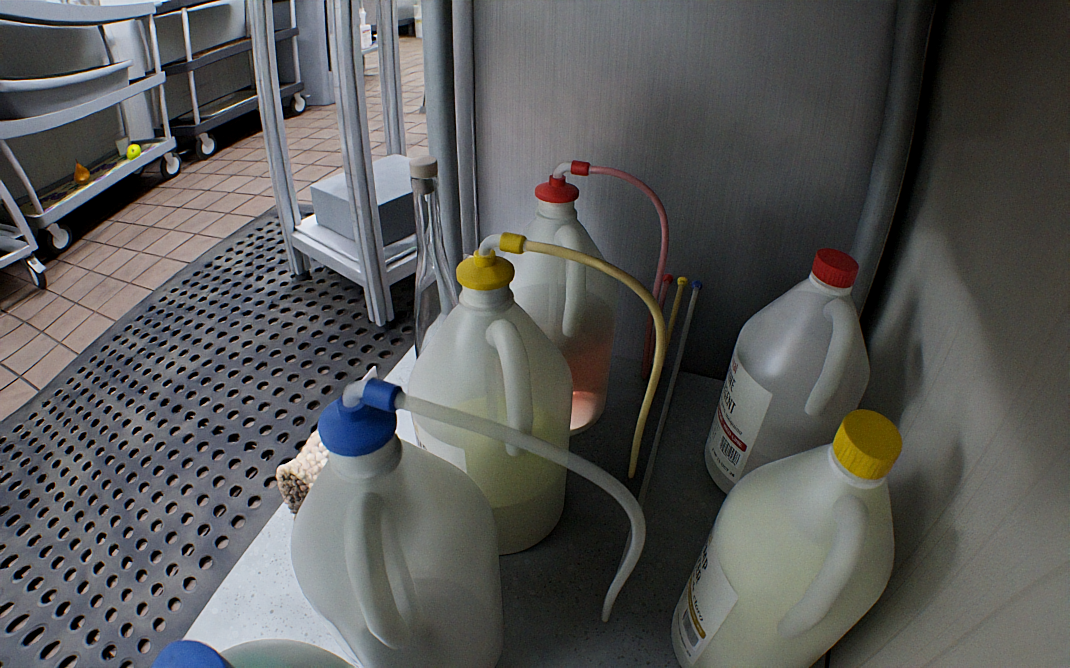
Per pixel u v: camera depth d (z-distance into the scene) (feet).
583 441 2.316
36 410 3.068
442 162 2.462
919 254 1.846
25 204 5.252
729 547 1.223
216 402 3.283
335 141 7.593
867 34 1.642
